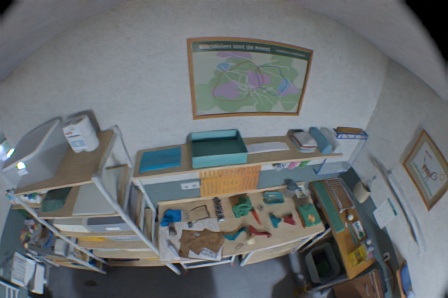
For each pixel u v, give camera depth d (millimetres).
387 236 958
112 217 1132
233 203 1675
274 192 1715
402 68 468
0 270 638
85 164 768
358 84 852
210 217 1585
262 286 1841
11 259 951
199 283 1913
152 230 1565
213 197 1698
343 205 1549
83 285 1733
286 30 623
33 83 534
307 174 1668
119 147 1105
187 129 1094
